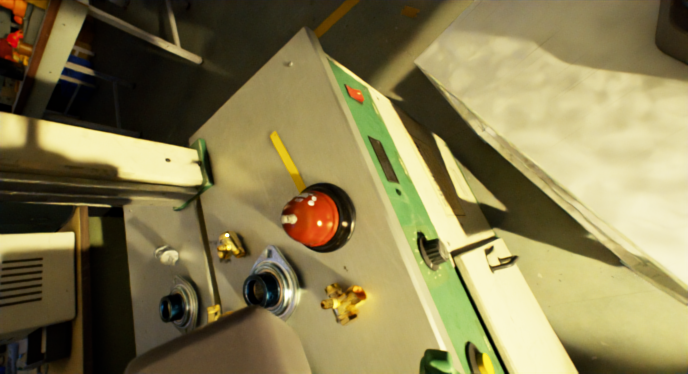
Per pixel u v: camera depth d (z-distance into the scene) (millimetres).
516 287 575
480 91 410
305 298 321
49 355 765
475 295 367
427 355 164
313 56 345
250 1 1763
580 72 345
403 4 1135
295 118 355
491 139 783
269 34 1625
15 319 715
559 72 357
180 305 436
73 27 1587
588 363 735
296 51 364
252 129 404
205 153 463
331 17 1356
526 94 376
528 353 409
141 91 2702
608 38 334
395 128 496
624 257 613
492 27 407
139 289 582
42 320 746
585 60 344
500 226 875
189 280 471
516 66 385
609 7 336
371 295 274
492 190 896
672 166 296
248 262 385
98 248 902
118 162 365
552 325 782
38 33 1600
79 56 3738
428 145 646
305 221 269
